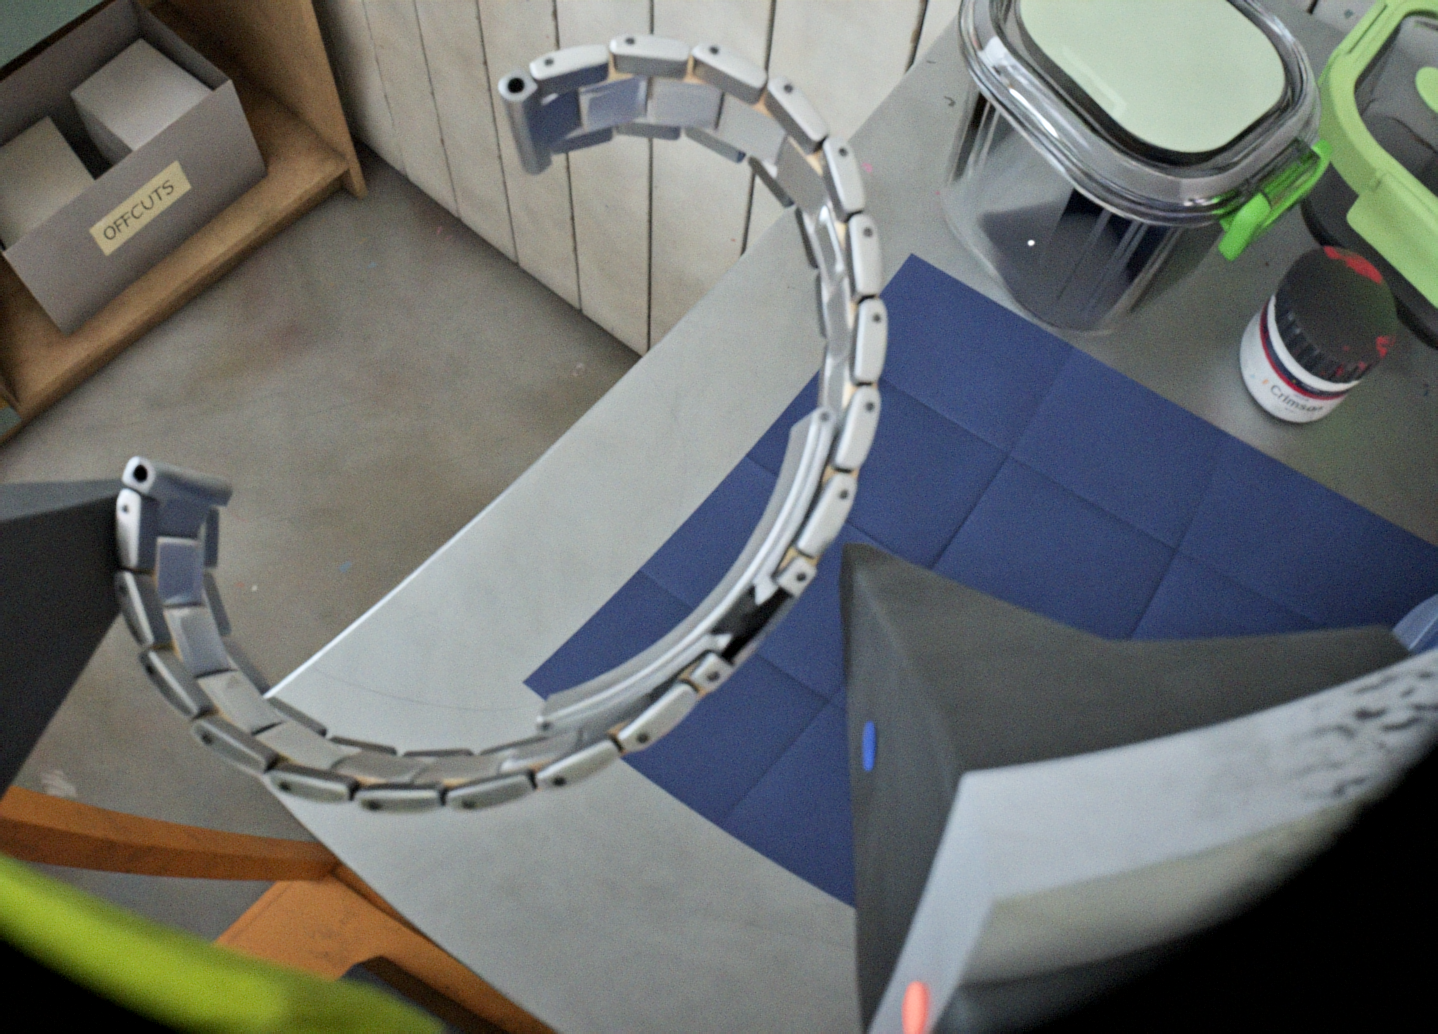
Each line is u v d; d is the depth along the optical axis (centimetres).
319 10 143.0
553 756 8.4
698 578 27.1
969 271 35.4
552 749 8.8
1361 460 26.4
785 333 34.0
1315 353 26.2
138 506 9.2
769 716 23.4
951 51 44.4
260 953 56.7
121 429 119.3
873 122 41.4
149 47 142.9
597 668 24.9
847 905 18.3
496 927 18.2
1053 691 5.1
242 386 126.0
